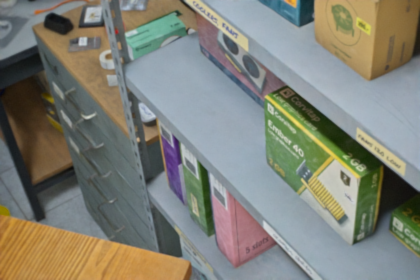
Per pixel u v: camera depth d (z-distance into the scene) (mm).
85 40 2027
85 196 2591
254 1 1000
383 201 1186
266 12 980
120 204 2177
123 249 1387
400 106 832
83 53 2003
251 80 1350
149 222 1818
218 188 1399
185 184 1557
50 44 2044
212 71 1451
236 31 967
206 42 1451
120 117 1808
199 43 1482
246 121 1342
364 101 842
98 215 2541
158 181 1728
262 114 1352
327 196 1120
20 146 2748
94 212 2576
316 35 920
